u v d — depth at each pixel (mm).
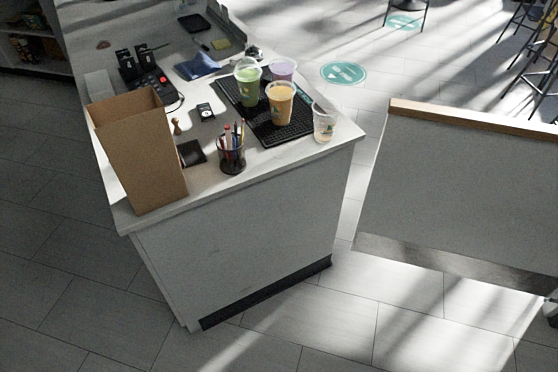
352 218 2000
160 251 1087
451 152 1131
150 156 833
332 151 1129
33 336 1596
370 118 2595
